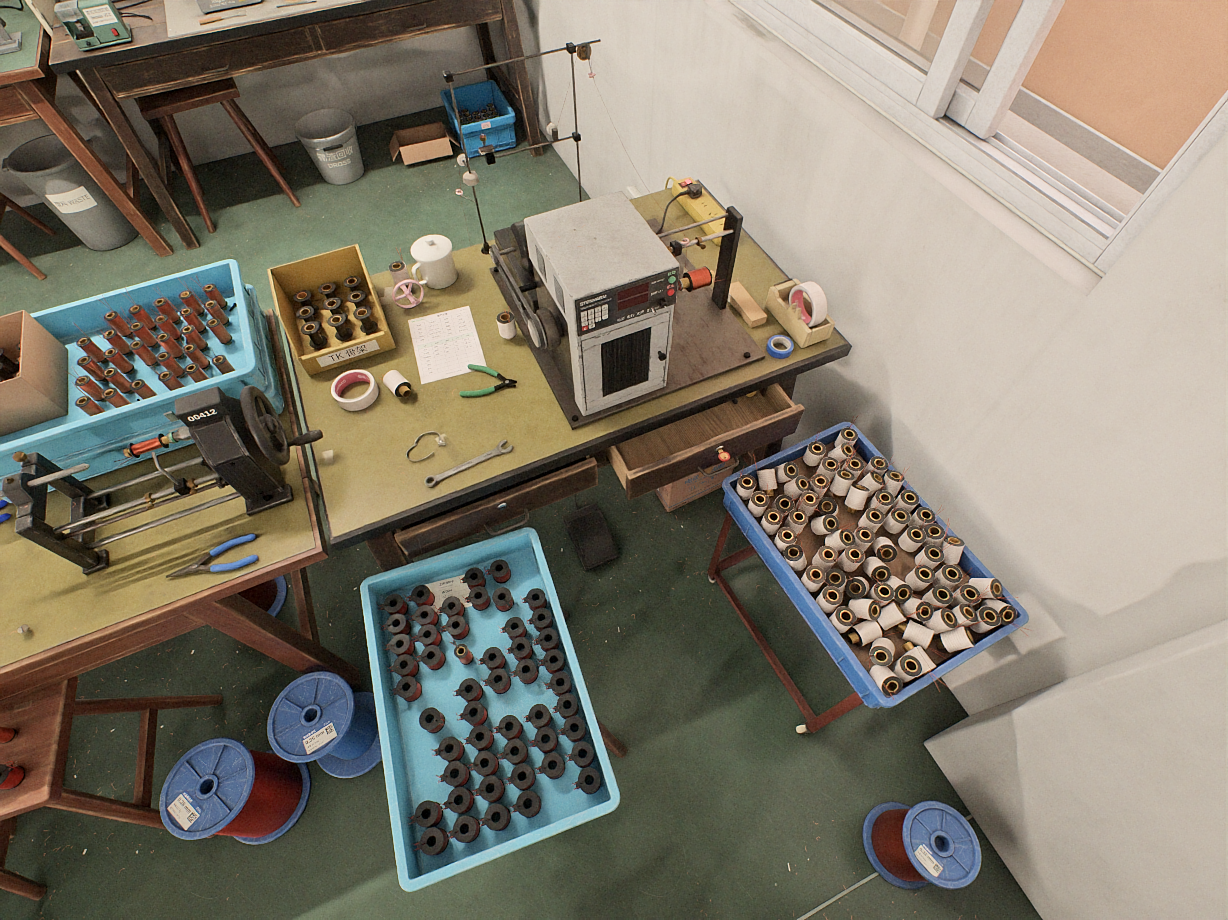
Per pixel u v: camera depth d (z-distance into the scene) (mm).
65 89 2702
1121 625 1106
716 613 1791
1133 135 2229
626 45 2040
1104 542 1078
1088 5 2214
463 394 1299
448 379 1336
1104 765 1056
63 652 1045
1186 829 951
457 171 3055
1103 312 940
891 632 1218
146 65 2242
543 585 1289
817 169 1409
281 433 1182
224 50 2302
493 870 1459
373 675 1130
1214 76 1970
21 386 1128
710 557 1888
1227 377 823
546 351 1360
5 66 2103
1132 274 884
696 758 1582
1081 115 2362
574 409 1269
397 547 1284
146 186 3042
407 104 3328
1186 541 949
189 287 1355
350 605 1829
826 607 1208
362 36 2448
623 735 1616
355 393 1320
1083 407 1025
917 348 1323
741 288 1441
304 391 1326
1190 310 834
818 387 1722
